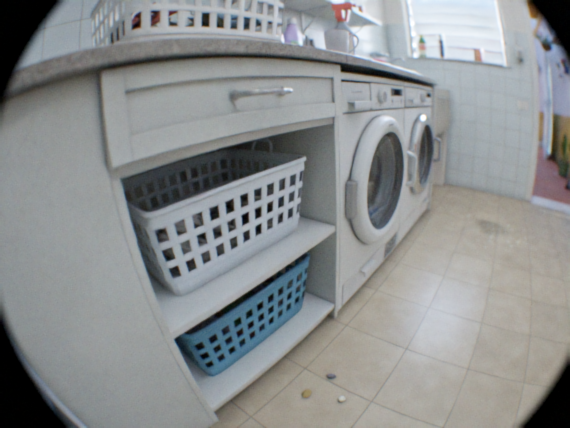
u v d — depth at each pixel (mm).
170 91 396
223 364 735
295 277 894
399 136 1095
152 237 518
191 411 552
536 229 1452
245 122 522
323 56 623
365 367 810
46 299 284
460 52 7640
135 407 422
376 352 864
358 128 901
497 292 1013
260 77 532
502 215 1715
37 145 251
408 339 894
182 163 922
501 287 1036
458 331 873
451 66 2002
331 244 937
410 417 596
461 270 1219
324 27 1551
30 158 245
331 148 817
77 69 246
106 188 357
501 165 2000
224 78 469
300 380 787
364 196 917
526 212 1713
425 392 668
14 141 216
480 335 822
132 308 418
